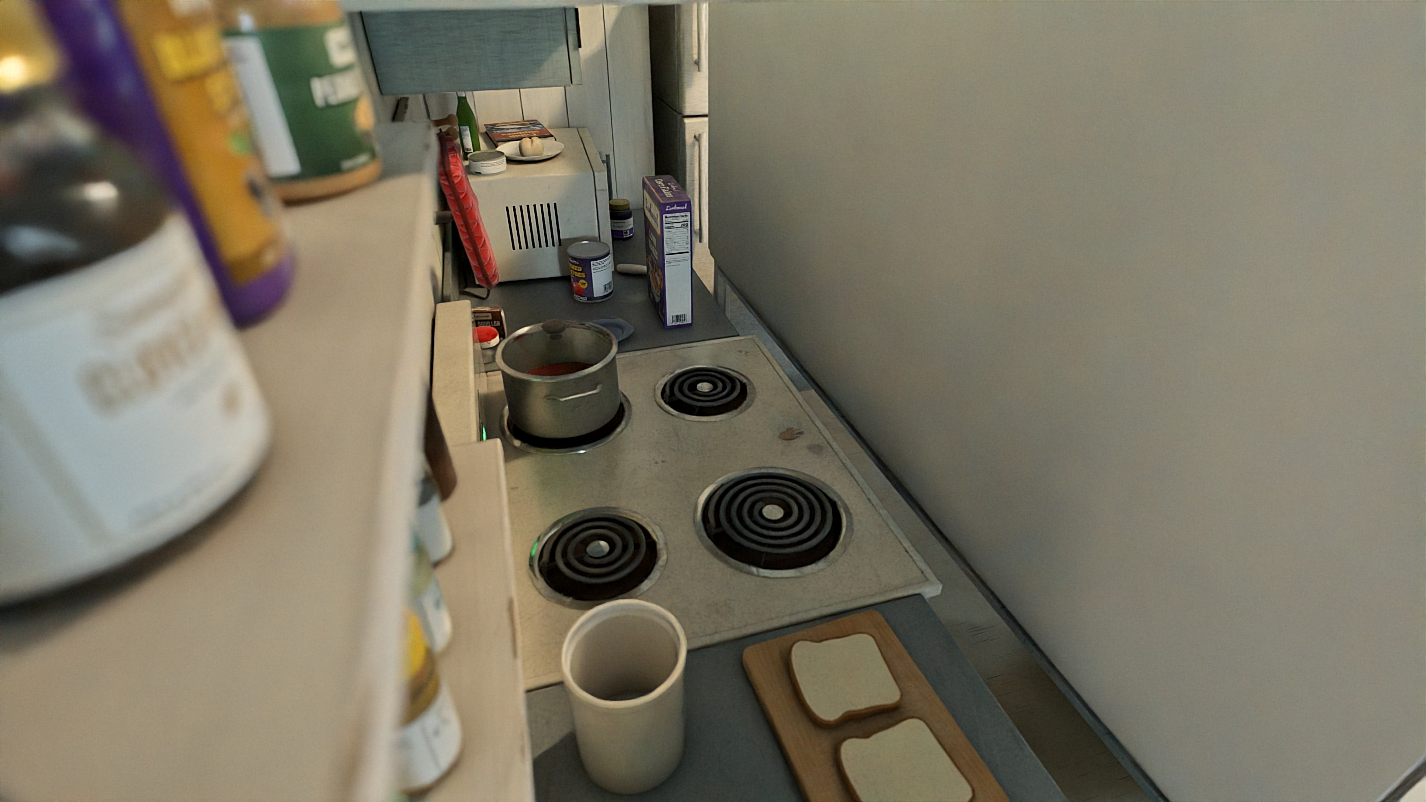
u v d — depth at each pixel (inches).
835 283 55.41
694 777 29.54
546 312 65.18
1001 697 62.23
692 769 29.82
